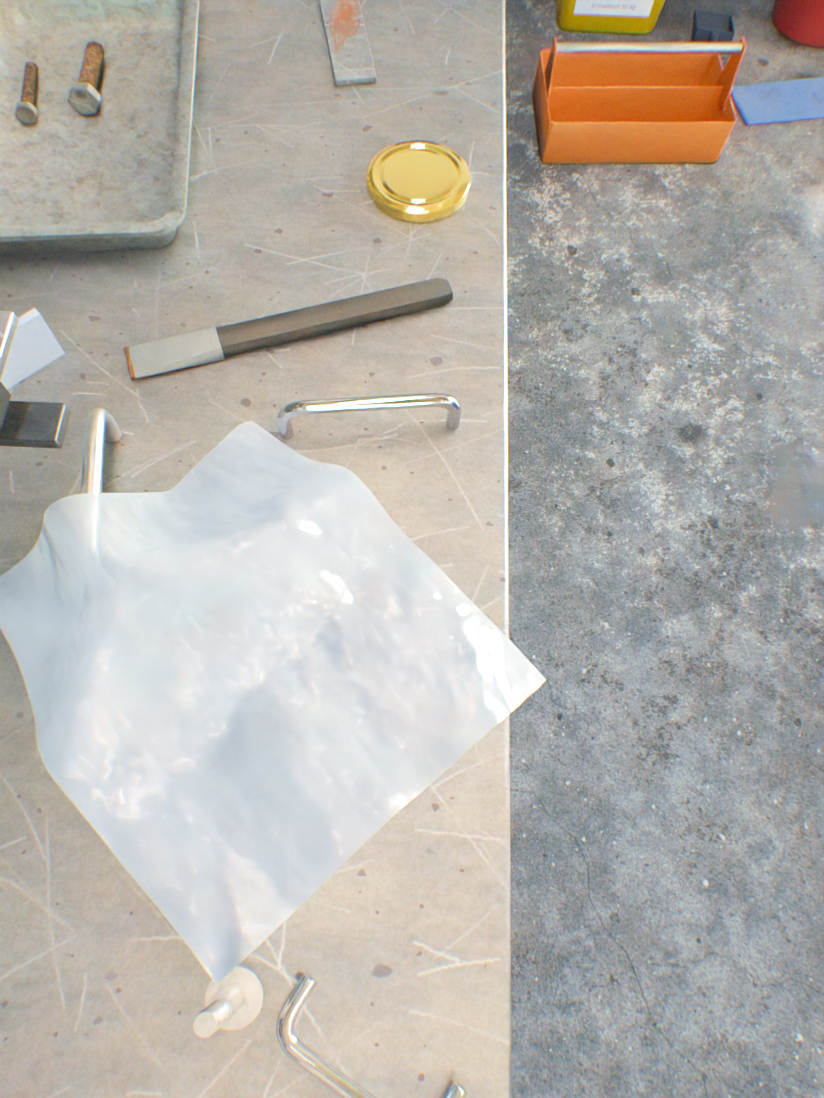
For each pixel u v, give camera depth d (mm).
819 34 1913
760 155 1801
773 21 1981
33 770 383
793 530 1427
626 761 1263
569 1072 1094
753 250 1689
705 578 1389
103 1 583
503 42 598
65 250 506
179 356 467
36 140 549
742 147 1811
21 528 433
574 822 1227
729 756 1267
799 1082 1092
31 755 385
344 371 477
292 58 587
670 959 1151
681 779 1253
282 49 591
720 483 1464
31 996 345
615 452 1487
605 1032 1114
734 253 1685
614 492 1455
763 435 1505
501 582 424
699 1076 1094
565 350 1582
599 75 1829
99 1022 341
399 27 603
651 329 1602
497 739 391
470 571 426
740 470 1475
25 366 465
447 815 377
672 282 1651
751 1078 1094
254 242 516
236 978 344
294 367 478
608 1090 1086
